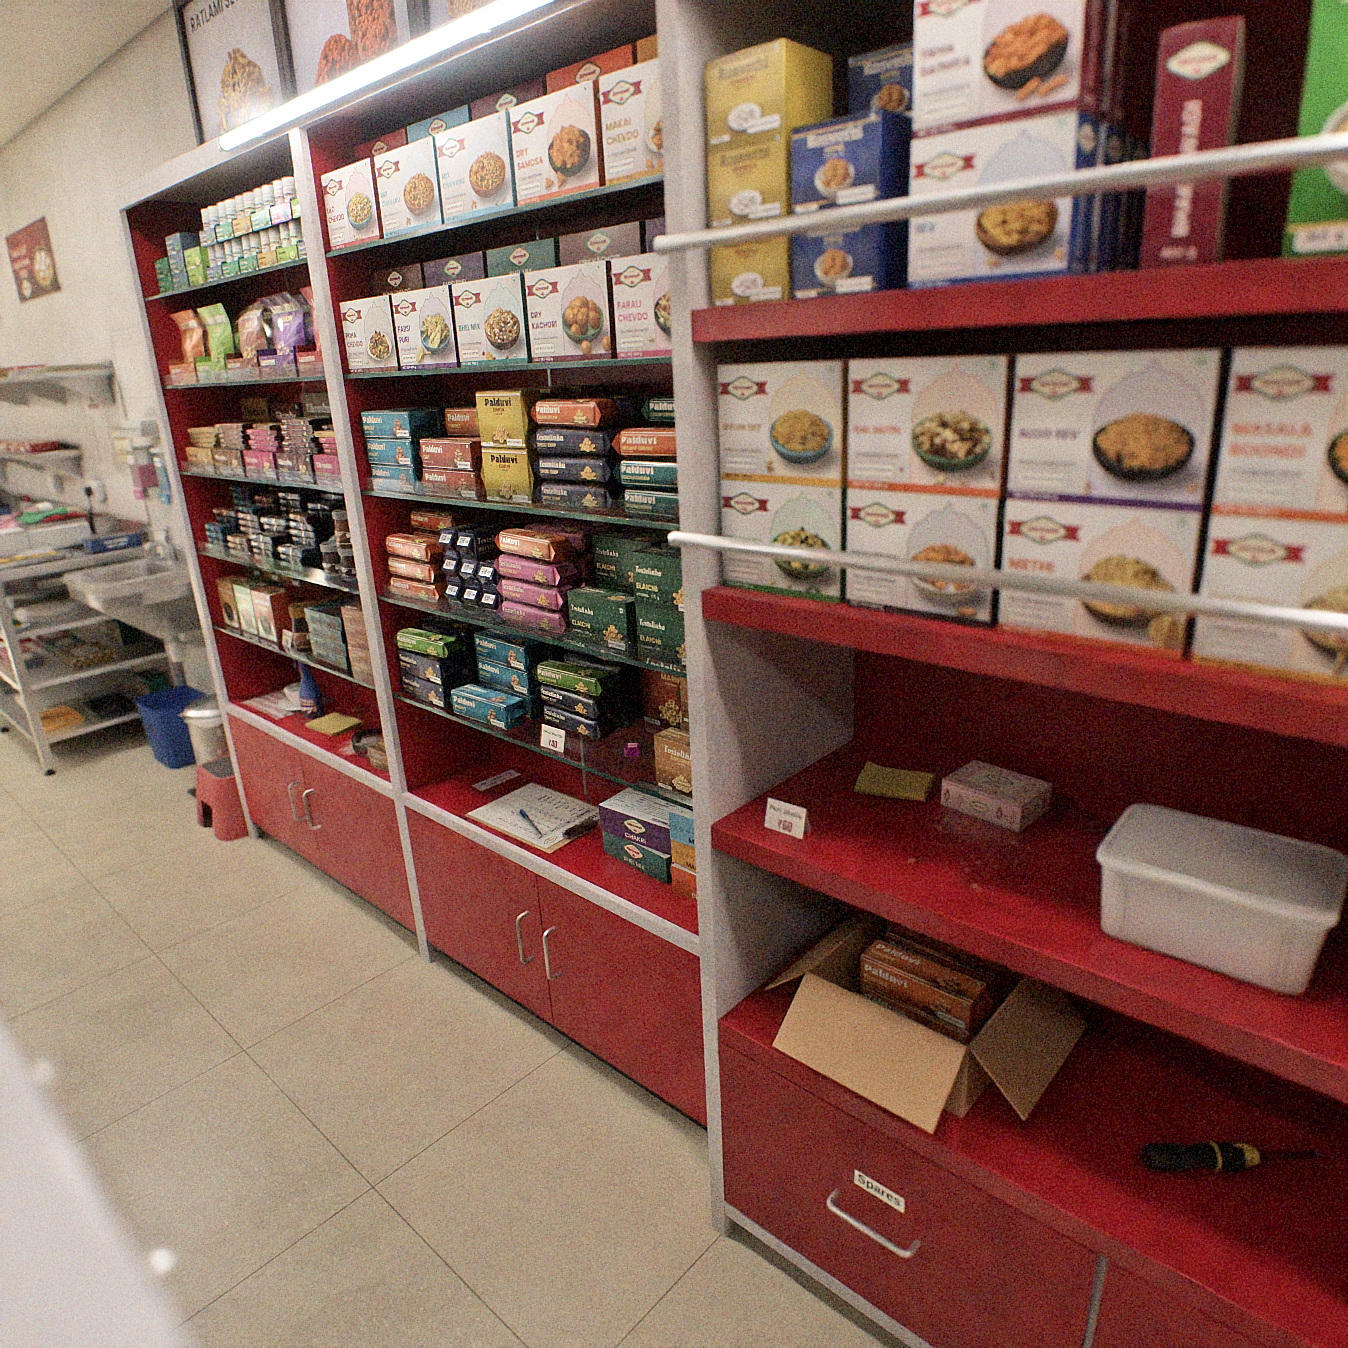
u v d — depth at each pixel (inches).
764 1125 58.79
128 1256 11.46
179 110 108.33
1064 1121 49.76
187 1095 80.77
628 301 55.08
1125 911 41.10
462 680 85.81
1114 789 53.41
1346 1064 33.91
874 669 62.54
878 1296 55.85
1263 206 40.98
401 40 77.29
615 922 71.93
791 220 38.44
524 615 71.65
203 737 134.20
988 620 40.32
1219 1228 43.02
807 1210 58.23
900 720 62.24
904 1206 52.09
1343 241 28.52
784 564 47.16
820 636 45.05
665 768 65.35
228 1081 82.27
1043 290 33.67
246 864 119.46
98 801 139.54
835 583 45.42
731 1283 62.07
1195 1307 40.95
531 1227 66.93
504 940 85.00
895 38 49.90
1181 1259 41.67
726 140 42.17
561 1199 69.15
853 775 59.68
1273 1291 39.88
